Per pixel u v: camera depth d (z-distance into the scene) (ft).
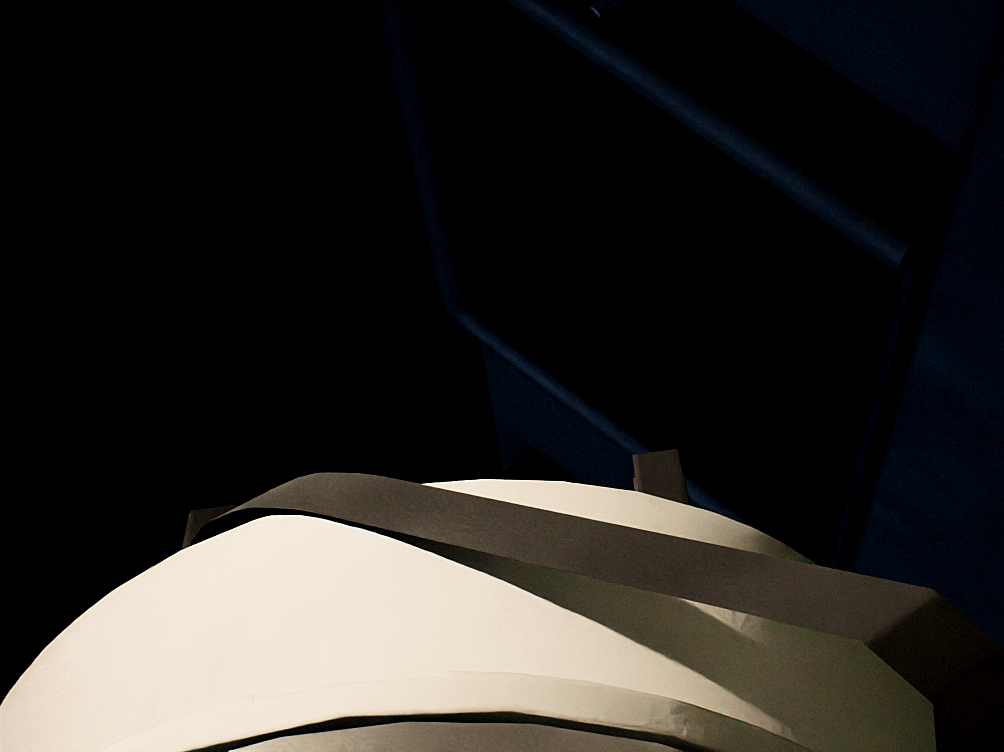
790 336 2.520
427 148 2.172
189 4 12.636
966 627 0.409
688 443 2.481
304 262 14.781
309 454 14.301
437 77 2.096
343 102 12.109
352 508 0.529
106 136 13.461
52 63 13.116
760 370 2.508
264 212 14.935
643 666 0.466
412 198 12.591
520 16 2.143
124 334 14.692
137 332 14.691
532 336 2.540
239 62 12.838
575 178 2.544
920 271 1.681
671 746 0.378
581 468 2.908
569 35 1.720
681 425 2.489
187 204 14.724
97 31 14.403
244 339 14.601
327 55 11.689
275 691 0.464
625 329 2.536
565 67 2.307
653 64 1.693
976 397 1.767
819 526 2.436
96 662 0.512
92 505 14.242
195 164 15.124
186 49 13.363
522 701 0.377
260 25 12.061
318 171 13.450
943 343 1.731
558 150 2.448
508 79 2.221
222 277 14.776
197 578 0.524
